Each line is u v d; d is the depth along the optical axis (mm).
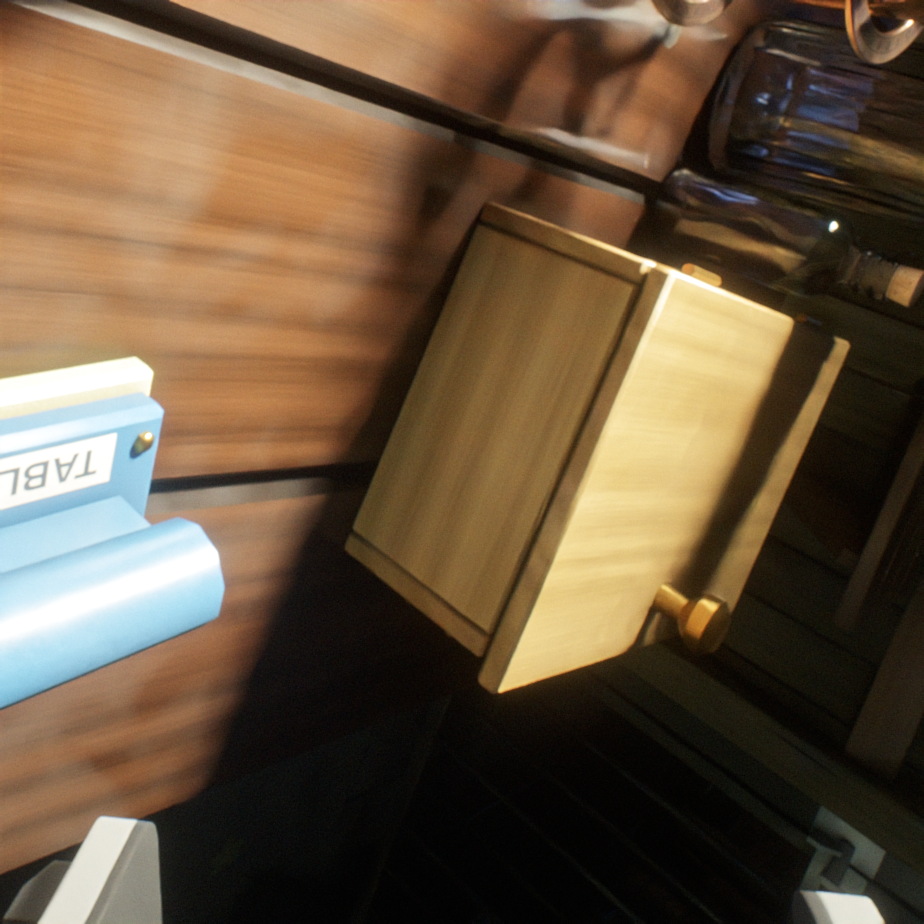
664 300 297
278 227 280
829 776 1475
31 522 220
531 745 2794
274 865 2014
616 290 306
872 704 1480
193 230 259
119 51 226
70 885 111
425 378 347
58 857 1542
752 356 367
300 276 293
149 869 122
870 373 1579
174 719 321
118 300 250
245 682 342
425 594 329
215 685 330
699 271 325
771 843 4491
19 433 217
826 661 1562
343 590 365
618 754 3390
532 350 321
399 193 313
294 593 344
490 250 340
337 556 355
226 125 255
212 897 1891
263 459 309
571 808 3229
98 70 224
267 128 265
